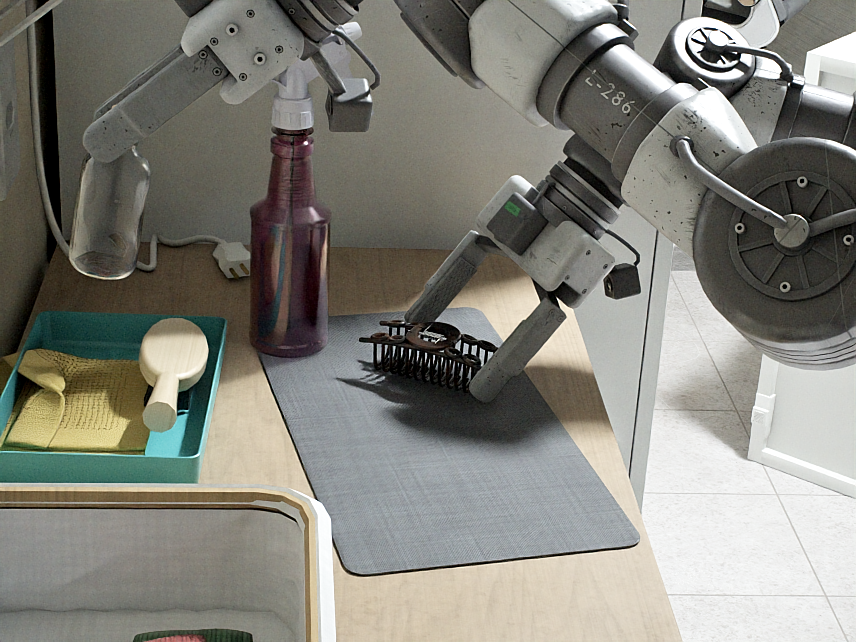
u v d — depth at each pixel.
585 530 1.129
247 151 1.552
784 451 3.026
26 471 1.137
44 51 1.550
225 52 0.886
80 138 1.537
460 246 1.338
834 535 2.832
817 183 0.755
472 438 1.238
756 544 2.793
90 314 1.338
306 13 0.906
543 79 0.837
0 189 1.325
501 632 1.020
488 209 1.318
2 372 1.285
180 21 1.497
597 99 0.825
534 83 0.836
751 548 2.781
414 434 1.239
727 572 2.710
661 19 1.523
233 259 1.483
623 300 1.639
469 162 1.570
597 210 1.268
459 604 1.045
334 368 1.332
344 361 1.345
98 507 1.000
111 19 1.493
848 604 2.644
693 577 2.692
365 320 1.418
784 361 0.816
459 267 1.336
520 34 0.834
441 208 1.587
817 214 0.753
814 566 2.740
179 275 1.489
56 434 1.194
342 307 1.444
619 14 0.850
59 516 0.991
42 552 0.998
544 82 0.837
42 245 1.562
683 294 3.737
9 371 1.287
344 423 1.249
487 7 0.844
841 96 1.305
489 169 1.574
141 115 0.925
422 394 1.299
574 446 1.235
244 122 1.540
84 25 1.494
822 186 0.753
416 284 1.498
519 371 1.272
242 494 0.993
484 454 1.217
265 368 1.326
